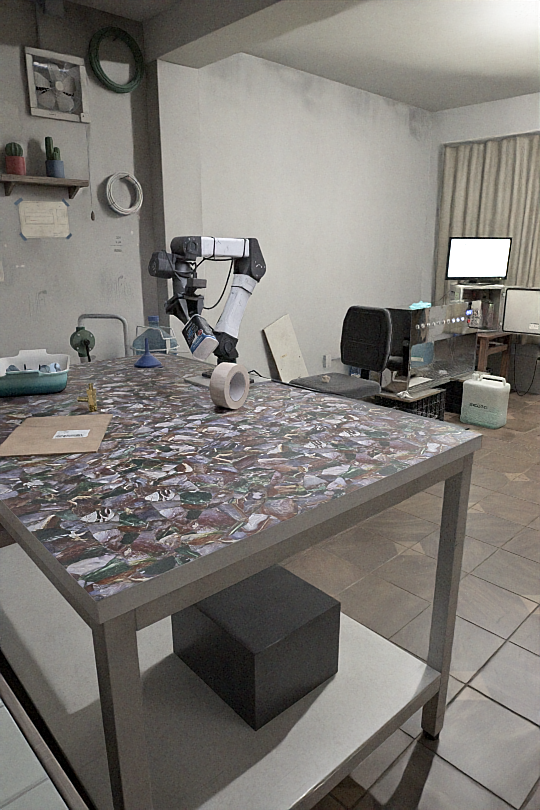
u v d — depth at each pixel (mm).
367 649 1499
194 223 3531
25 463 1103
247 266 1708
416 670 1420
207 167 3666
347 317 3759
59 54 2868
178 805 1070
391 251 5268
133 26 3131
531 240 4794
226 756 1178
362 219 4878
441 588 1361
